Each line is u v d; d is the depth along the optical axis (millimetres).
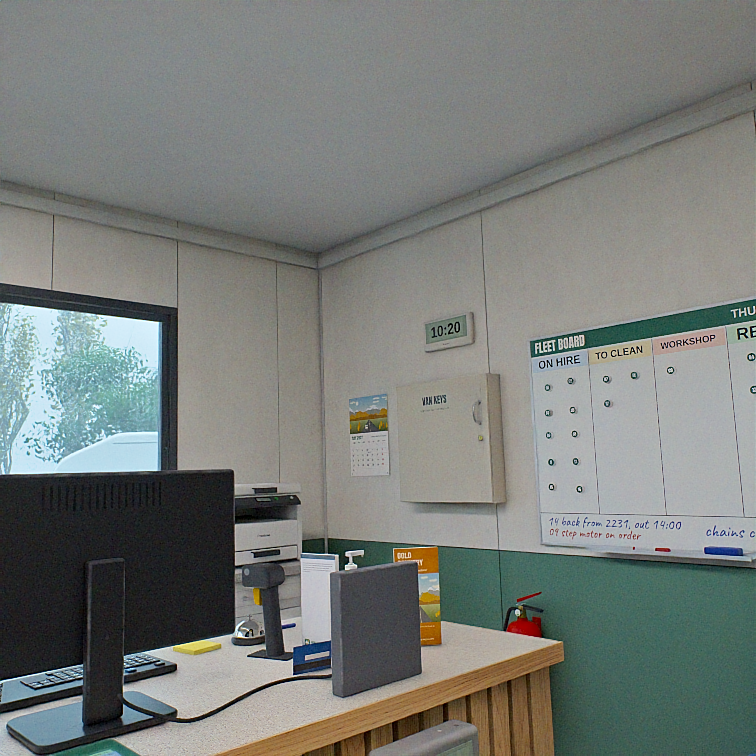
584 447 2843
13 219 3090
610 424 2767
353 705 1196
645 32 2173
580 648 2816
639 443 2675
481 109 2605
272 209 3513
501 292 3215
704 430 2502
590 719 2766
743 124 2484
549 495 2947
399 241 3727
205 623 1267
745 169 2470
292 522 3321
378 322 3807
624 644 2684
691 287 2582
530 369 3050
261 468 3793
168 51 2189
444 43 2195
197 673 1424
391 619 1332
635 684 2642
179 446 3490
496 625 3120
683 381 2568
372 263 3872
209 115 2583
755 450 2376
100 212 3326
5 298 3040
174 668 1439
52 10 1981
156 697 1276
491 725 1458
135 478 1212
